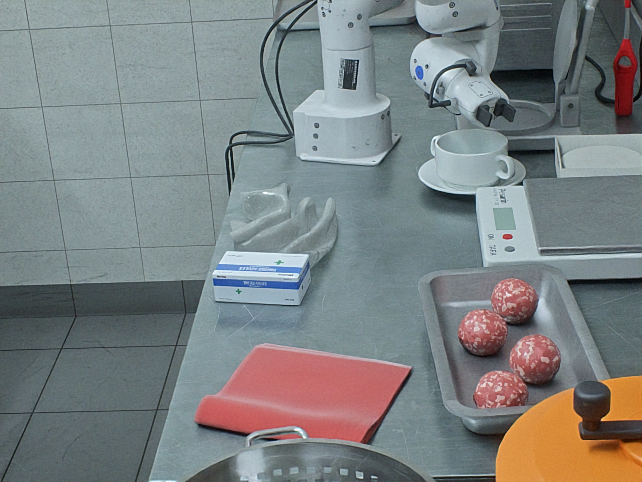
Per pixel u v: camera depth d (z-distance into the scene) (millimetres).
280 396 1432
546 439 1022
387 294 1642
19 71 3251
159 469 1333
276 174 2016
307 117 2027
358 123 2010
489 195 1798
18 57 3235
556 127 2039
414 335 1546
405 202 1892
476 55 1890
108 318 3524
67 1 3166
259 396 1431
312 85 2385
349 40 1974
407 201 1895
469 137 1956
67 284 3504
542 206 1726
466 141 1958
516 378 1363
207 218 3400
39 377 3268
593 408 971
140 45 3205
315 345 1539
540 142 2014
